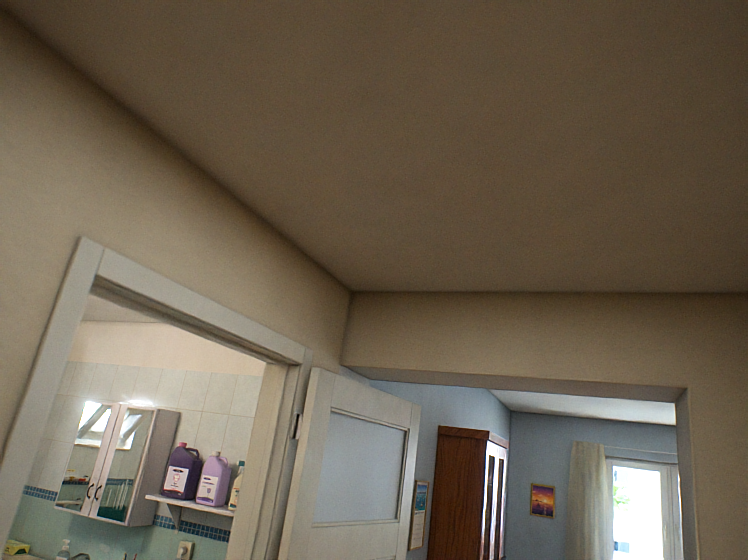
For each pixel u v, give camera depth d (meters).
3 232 1.018
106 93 1.233
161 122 1.324
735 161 1.163
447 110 1.131
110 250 1.227
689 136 1.105
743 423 1.716
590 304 2.030
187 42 1.041
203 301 1.514
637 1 0.821
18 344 1.043
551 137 1.170
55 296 1.114
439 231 1.709
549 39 0.914
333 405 2.048
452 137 1.220
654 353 1.886
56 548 3.207
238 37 1.010
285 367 2.024
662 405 4.923
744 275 1.714
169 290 1.394
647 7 0.829
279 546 1.888
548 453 6.476
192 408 3.201
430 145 1.262
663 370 1.856
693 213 1.393
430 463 3.576
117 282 1.244
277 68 1.078
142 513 2.952
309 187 1.544
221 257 1.605
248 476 1.931
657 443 6.087
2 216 1.016
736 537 1.620
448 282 2.159
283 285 1.920
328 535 1.979
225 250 1.623
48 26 1.052
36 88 1.079
